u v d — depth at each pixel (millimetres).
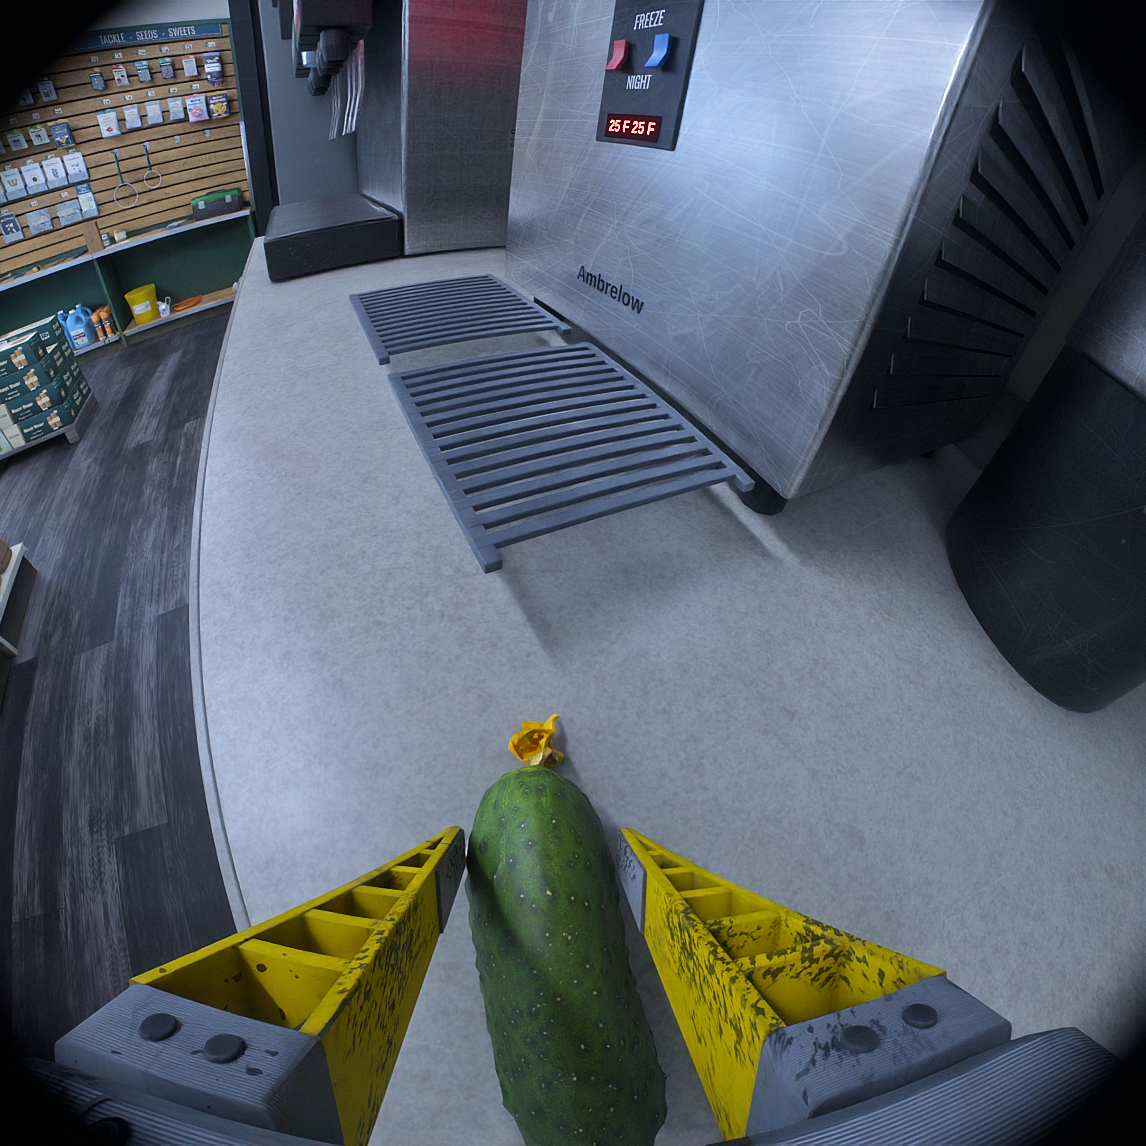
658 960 86
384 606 227
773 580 269
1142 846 158
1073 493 188
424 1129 90
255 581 225
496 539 194
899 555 302
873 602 268
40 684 902
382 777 175
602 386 285
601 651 226
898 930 145
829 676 230
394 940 66
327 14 311
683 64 167
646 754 196
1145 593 156
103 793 786
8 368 1207
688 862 108
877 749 204
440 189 573
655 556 269
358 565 241
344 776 172
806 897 157
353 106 465
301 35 345
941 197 122
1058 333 307
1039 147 116
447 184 571
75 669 965
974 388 285
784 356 214
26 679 896
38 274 1647
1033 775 194
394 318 342
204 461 283
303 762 172
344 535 253
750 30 130
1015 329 244
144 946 606
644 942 145
